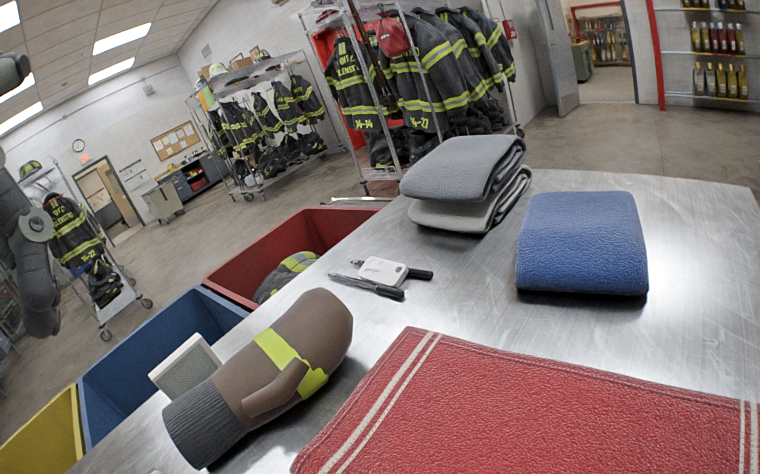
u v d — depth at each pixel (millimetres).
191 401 327
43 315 96
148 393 965
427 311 413
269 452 318
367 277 504
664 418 179
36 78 4015
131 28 4605
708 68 2162
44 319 96
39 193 3401
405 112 2694
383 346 391
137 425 416
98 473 354
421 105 2419
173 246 4942
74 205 3204
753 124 1875
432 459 248
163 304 3167
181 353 418
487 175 463
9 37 2446
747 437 123
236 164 5265
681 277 276
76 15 3090
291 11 4595
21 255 85
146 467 344
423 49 2082
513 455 222
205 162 8248
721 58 2094
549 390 252
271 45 5385
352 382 362
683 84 2739
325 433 305
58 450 768
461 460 237
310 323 365
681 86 2778
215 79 4221
